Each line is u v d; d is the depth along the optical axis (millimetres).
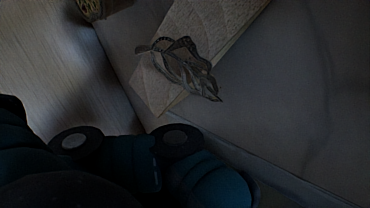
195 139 54
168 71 141
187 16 124
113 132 382
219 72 158
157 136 56
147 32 200
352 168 112
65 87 310
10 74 255
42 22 266
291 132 137
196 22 122
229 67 147
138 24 203
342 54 85
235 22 108
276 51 112
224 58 145
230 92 161
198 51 131
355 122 97
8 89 257
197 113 218
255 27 113
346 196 127
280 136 147
